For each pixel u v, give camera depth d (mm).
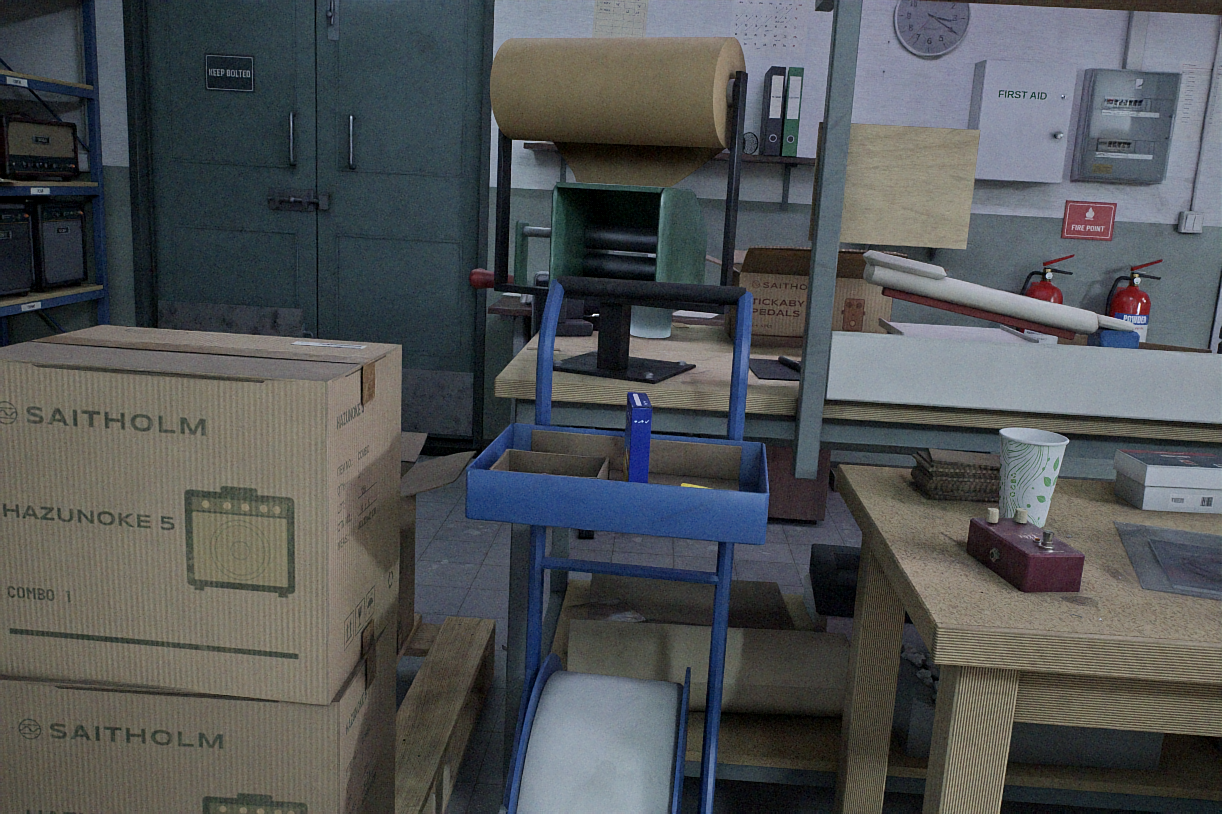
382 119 4317
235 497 1220
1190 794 1717
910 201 1517
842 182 1482
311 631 1247
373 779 1484
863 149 1505
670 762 1228
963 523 1268
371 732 1455
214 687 1276
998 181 4147
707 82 1457
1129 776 1743
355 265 4447
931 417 1579
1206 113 4045
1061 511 1341
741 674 1813
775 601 2305
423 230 4402
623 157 1687
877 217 1524
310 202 4382
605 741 1251
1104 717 1037
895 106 4108
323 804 1303
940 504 1343
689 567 3333
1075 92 4064
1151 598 1054
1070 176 4118
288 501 1215
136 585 1255
